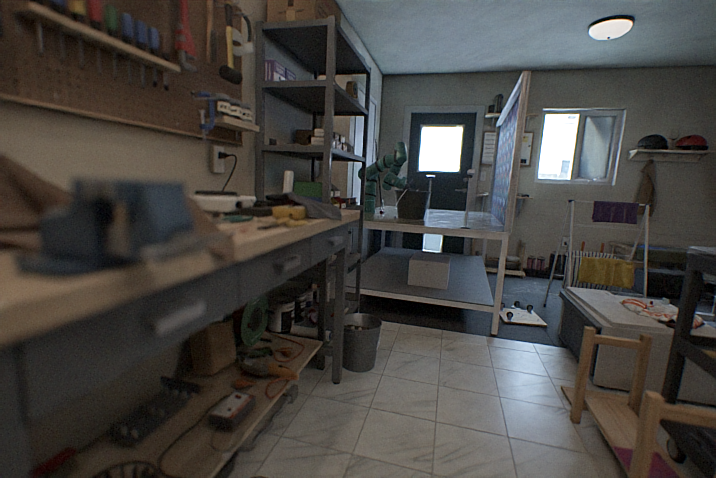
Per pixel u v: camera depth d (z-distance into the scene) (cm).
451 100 465.2
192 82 140.6
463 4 286.4
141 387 132.7
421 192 291.3
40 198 69.8
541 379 200.2
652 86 407.3
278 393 139.6
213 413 120.6
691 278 137.0
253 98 187.6
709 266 126.9
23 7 81.7
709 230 412.4
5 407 41.4
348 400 172.5
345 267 176.8
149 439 113.2
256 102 186.5
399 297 270.6
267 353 169.8
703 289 382.4
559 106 434.2
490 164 457.1
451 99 465.0
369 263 362.5
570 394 183.5
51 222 48.5
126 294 50.2
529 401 178.8
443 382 192.3
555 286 396.7
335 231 155.1
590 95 424.2
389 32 346.5
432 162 484.0
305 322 228.6
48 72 91.4
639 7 278.0
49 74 91.7
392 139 492.0
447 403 173.9
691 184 410.7
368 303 311.6
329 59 173.4
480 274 339.1
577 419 162.6
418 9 298.2
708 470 119.0
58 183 98.6
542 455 142.8
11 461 42.4
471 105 458.6
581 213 444.3
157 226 44.7
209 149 157.7
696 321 185.7
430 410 167.9
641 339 152.8
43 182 76.3
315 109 250.8
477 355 225.0
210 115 142.9
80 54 95.5
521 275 423.8
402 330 257.8
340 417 159.8
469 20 313.5
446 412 166.9
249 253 80.6
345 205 217.7
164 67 121.5
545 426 160.4
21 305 37.8
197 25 140.5
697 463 124.1
